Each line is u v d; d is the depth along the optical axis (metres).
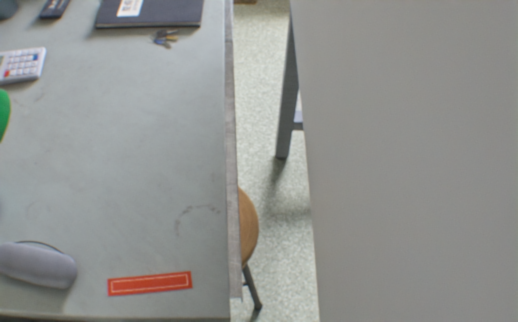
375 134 0.412
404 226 0.333
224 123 0.935
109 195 0.828
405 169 0.334
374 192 0.414
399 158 0.348
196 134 0.915
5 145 0.878
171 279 0.745
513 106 0.188
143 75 1.000
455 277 0.244
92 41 1.060
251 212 1.141
